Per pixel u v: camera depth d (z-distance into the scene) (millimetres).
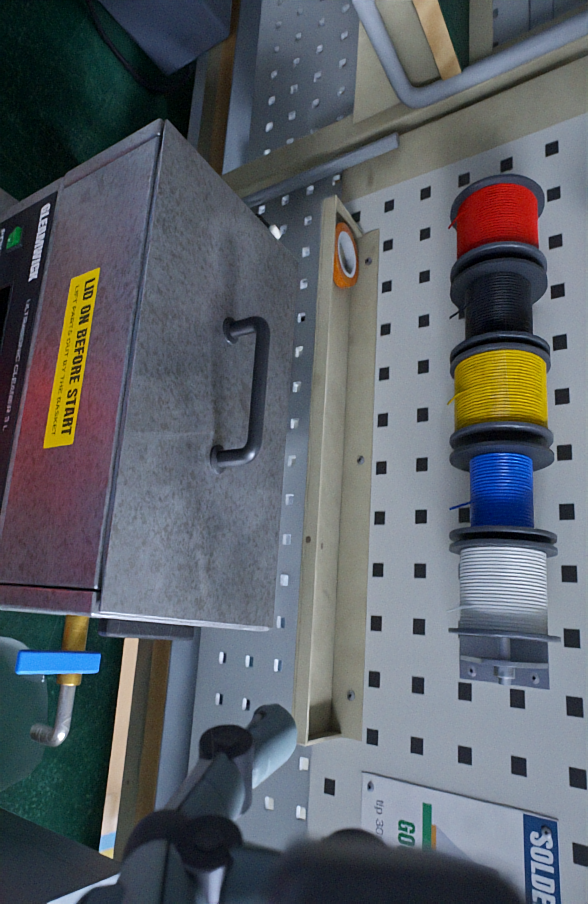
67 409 342
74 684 377
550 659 405
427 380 507
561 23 486
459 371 413
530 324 409
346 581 506
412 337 524
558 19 515
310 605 452
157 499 329
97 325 345
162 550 330
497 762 410
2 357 400
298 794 547
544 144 494
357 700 476
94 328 346
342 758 474
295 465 634
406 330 530
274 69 805
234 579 384
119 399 317
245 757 159
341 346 548
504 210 415
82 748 637
